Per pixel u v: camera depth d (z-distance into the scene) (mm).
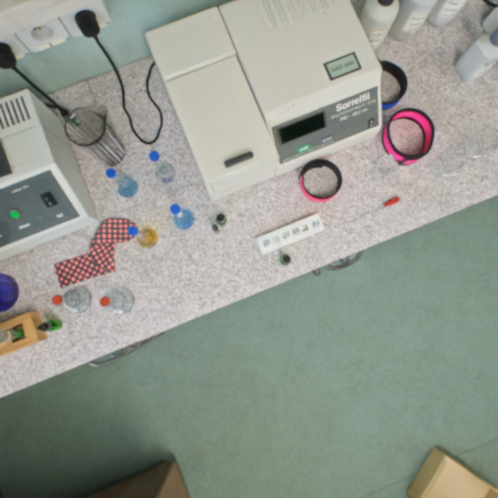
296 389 1775
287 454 1747
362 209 984
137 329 955
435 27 1033
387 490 1731
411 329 1801
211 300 962
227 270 969
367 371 1783
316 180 992
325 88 830
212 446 1750
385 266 1830
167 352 1792
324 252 974
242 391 1774
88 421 1761
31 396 1773
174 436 1755
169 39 841
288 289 1820
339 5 849
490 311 1809
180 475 1682
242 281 967
